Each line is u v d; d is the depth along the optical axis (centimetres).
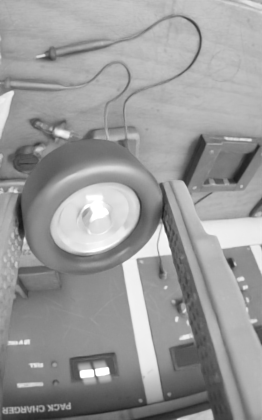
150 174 9.8
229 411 5.3
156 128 46.4
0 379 6.7
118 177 9.0
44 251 9.7
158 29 31.4
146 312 59.1
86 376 48.4
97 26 29.9
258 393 5.4
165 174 57.5
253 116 46.9
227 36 33.0
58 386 46.8
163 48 33.9
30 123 40.7
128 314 58.0
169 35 32.3
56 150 9.5
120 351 52.8
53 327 53.9
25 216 8.9
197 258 8.4
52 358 50.0
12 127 40.5
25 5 25.7
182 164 55.7
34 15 27.0
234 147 50.2
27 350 50.1
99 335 54.3
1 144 42.9
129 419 44.9
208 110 44.6
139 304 60.1
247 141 50.2
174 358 52.7
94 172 8.5
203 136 48.6
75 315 56.3
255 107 45.1
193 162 53.5
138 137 43.8
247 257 71.5
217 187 59.5
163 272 63.3
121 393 47.6
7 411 42.1
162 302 60.8
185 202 10.4
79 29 29.8
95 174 8.5
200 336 7.3
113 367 50.2
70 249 10.9
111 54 33.6
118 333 55.1
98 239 11.7
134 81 37.9
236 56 36.0
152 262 66.9
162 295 61.8
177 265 9.5
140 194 10.1
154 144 49.6
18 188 52.6
